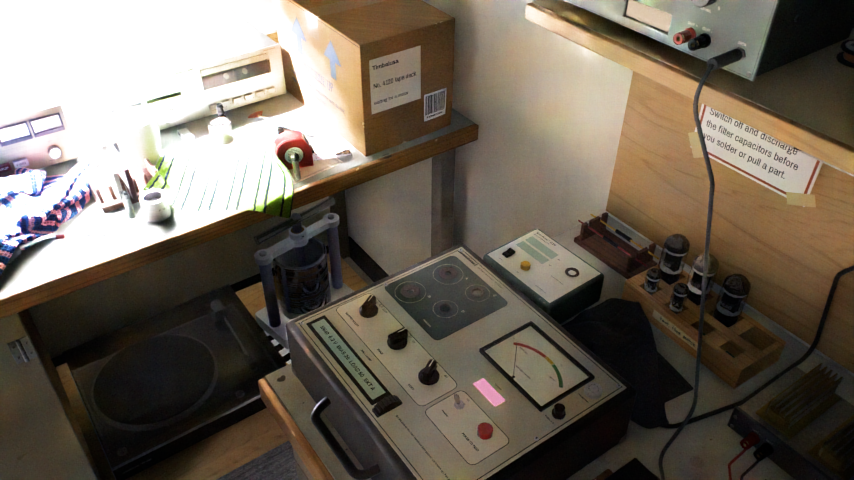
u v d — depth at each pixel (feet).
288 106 5.409
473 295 3.303
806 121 2.343
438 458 2.642
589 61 4.184
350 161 4.826
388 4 4.883
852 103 2.433
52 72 5.156
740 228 3.626
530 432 2.731
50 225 4.198
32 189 4.405
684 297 3.620
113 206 4.377
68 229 4.252
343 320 3.186
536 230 3.919
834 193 3.159
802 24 2.488
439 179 5.486
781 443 2.922
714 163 3.612
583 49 4.189
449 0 5.073
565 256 3.750
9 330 3.993
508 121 5.014
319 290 6.730
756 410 3.048
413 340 3.094
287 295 6.708
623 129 4.029
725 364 3.328
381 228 7.414
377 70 4.552
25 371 4.183
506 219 5.471
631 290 3.701
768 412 2.970
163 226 4.276
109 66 4.952
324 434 2.902
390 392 2.876
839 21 2.627
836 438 2.838
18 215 4.320
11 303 3.843
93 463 5.501
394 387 2.896
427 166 6.170
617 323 3.587
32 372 4.213
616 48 2.805
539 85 4.614
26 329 4.120
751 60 2.448
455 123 5.219
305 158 4.711
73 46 5.194
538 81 4.608
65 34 5.424
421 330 3.139
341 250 7.830
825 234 3.263
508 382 2.917
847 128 2.307
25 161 4.566
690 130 3.659
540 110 4.693
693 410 3.028
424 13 4.757
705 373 3.411
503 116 5.040
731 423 3.109
